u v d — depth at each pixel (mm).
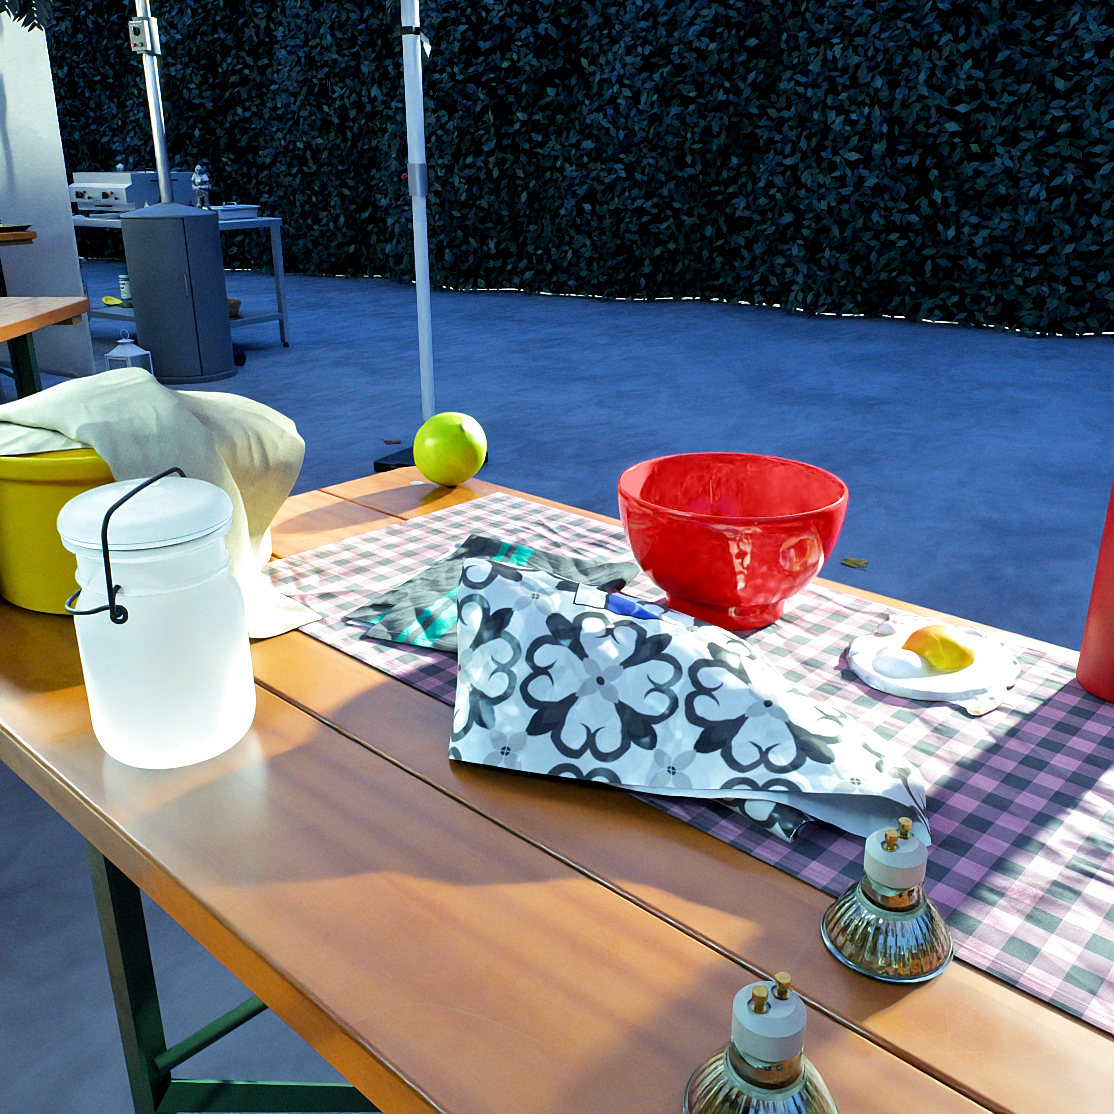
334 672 640
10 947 1516
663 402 4799
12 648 672
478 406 4732
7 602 741
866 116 6339
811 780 480
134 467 669
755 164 7243
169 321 5097
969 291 6716
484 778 531
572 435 4244
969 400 4849
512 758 523
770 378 5330
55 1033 1367
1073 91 6149
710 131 7369
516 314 7450
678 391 5018
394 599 724
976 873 459
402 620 696
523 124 7987
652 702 521
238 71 9461
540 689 532
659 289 8169
